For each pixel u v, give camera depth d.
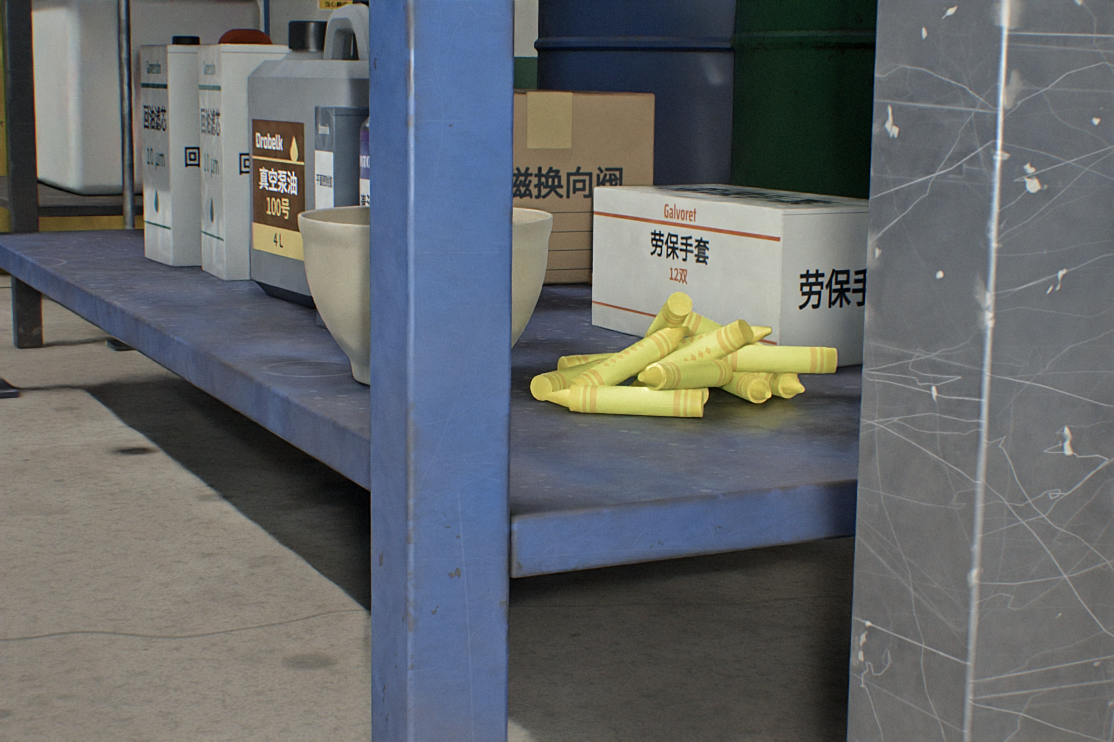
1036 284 0.421
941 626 0.438
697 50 2.679
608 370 1.089
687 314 1.106
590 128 1.687
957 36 0.420
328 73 1.440
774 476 0.897
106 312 1.549
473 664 0.813
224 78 1.662
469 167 0.775
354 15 1.469
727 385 1.121
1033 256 0.419
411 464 0.785
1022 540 0.431
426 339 0.778
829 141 2.218
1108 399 0.436
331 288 1.101
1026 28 0.408
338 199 1.357
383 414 0.808
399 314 0.782
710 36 2.676
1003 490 0.426
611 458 0.934
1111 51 0.420
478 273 0.784
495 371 0.795
